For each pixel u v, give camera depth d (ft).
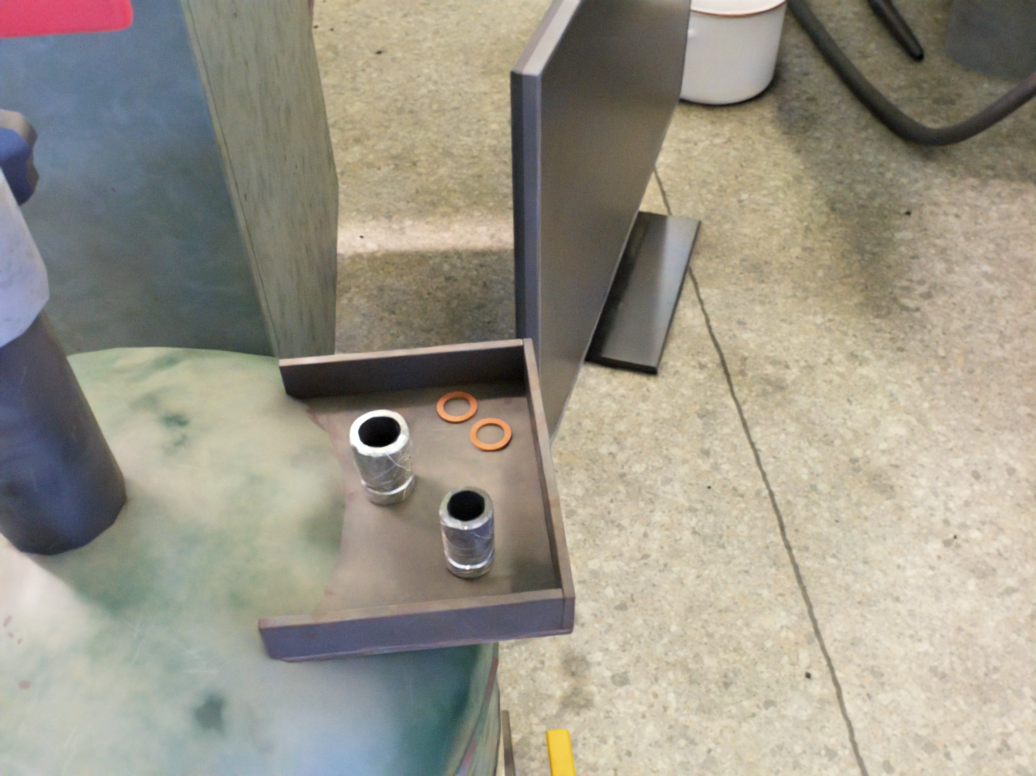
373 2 7.418
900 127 5.910
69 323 2.651
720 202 5.646
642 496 4.244
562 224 3.447
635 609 3.872
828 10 7.180
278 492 1.494
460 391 1.669
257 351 2.791
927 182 5.734
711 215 5.565
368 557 1.447
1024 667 3.672
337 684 1.380
